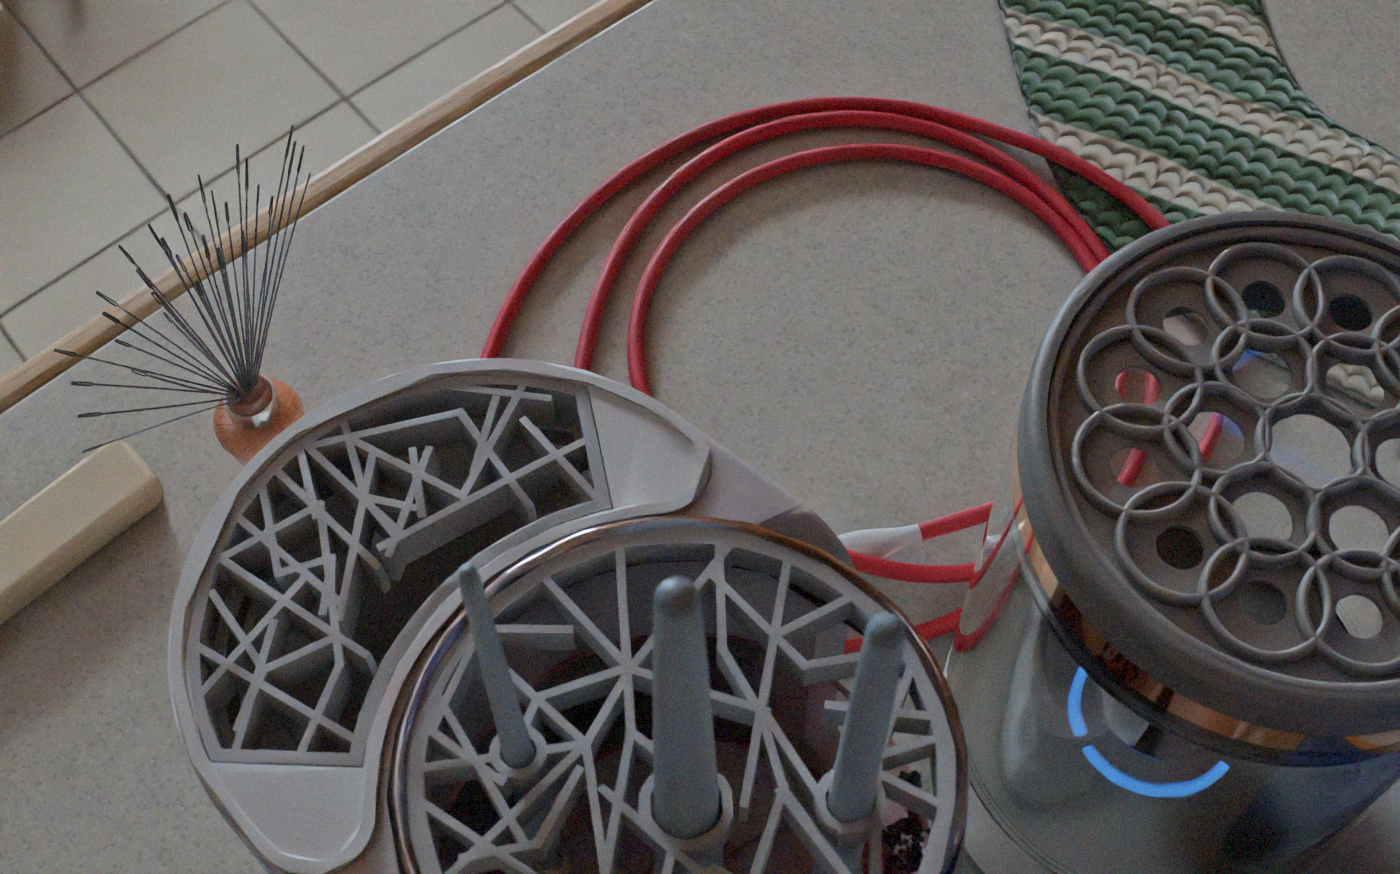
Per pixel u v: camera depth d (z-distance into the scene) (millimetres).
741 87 537
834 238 506
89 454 473
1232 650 273
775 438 473
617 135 527
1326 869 408
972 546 455
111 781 425
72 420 479
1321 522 282
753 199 514
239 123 1712
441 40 1764
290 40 1769
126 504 453
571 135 528
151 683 438
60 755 428
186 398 482
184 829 418
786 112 527
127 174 1682
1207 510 286
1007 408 476
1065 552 281
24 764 427
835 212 511
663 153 518
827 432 473
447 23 1775
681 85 537
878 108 527
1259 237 314
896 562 441
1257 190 508
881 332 489
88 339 493
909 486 464
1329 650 270
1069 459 292
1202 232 313
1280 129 520
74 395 483
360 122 1708
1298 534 284
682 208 513
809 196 514
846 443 471
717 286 498
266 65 1751
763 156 522
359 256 506
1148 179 511
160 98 1732
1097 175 507
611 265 497
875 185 516
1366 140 520
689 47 545
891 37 547
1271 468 288
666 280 500
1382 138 524
